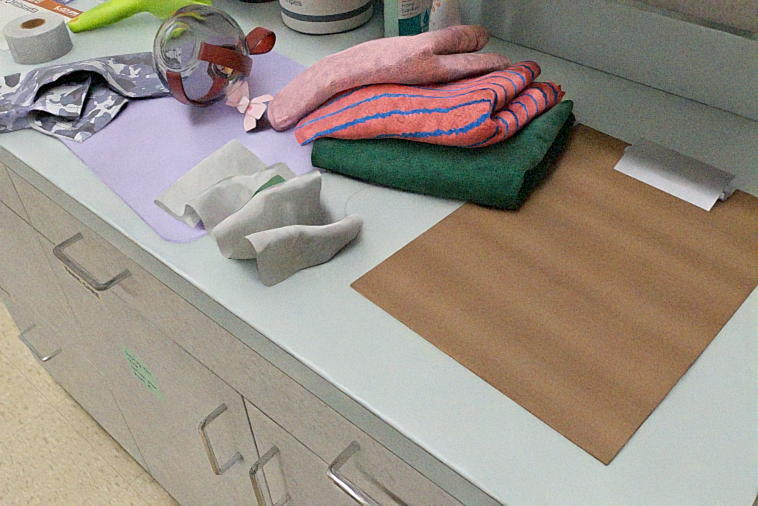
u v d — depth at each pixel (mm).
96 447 1510
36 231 927
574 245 571
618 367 477
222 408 762
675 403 457
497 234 585
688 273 542
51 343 1308
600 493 412
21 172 731
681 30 705
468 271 553
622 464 426
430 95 623
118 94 757
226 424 804
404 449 463
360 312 529
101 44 897
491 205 604
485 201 602
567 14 781
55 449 1510
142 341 858
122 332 901
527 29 826
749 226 580
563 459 430
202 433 753
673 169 625
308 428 633
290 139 704
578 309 518
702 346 488
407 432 450
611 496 411
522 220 597
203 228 605
